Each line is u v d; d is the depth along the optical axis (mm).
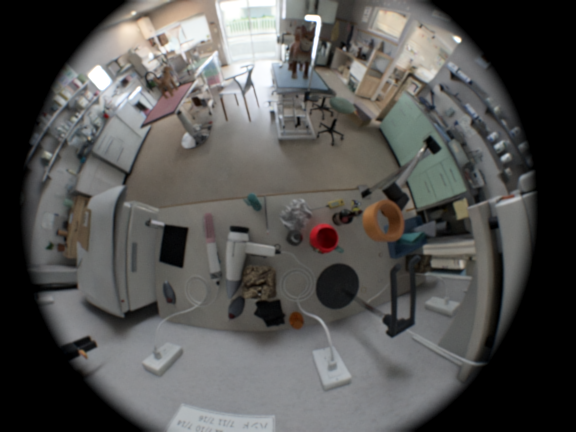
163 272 436
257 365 223
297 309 418
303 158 1544
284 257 474
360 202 541
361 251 480
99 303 181
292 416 76
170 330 314
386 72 1377
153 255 478
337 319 403
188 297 415
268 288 348
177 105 903
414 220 517
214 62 1647
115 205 295
